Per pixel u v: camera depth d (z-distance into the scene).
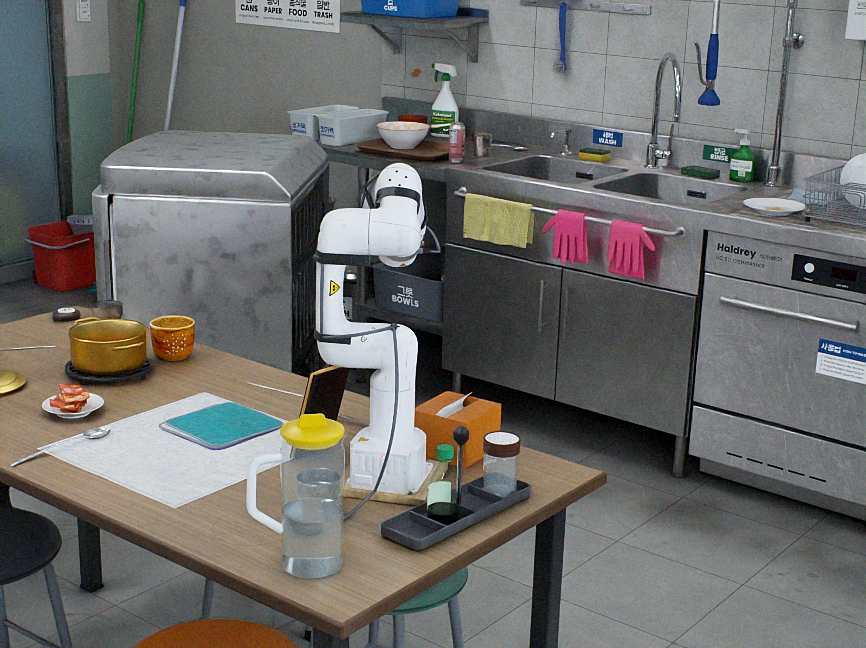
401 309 4.904
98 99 6.482
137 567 3.637
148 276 4.163
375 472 2.299
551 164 4.876
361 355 2.274
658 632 3.381
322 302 2.248
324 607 1.952
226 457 2.470
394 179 2.262
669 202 4.136
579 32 4.864
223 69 6.092
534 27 4.981
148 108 6.482
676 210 4.047
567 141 4.914
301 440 1.962
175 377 2.884
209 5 6.057
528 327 4.512
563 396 4.483
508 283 4.523
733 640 3.353
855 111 4.288
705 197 4.511
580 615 3.452
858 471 3.890
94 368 2.817
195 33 6.156
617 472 4.348
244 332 4.191
